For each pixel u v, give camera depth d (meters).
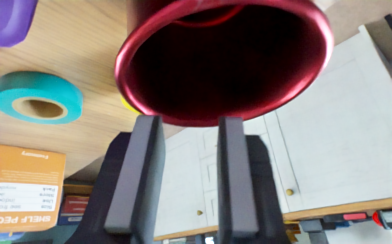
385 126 1.062
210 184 1.625
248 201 0.058
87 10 0.165
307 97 1.312
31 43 0.186
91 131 0.314
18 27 0.101
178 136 2.074
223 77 0.163
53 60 0.202
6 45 0.108
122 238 0.057
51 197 0.335
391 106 1.059
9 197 0.306
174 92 0.152
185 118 0.149
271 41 0.146
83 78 0.223
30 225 0.311
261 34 0.155
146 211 0.063
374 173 1.051
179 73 0.161
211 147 1.693
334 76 1.245
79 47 0.192
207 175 1.661
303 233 1.582
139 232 0.057
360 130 1.117
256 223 0.055
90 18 0.171
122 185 0.061
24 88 0.202
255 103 0.148
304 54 0.119
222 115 0.153
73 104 0.227
